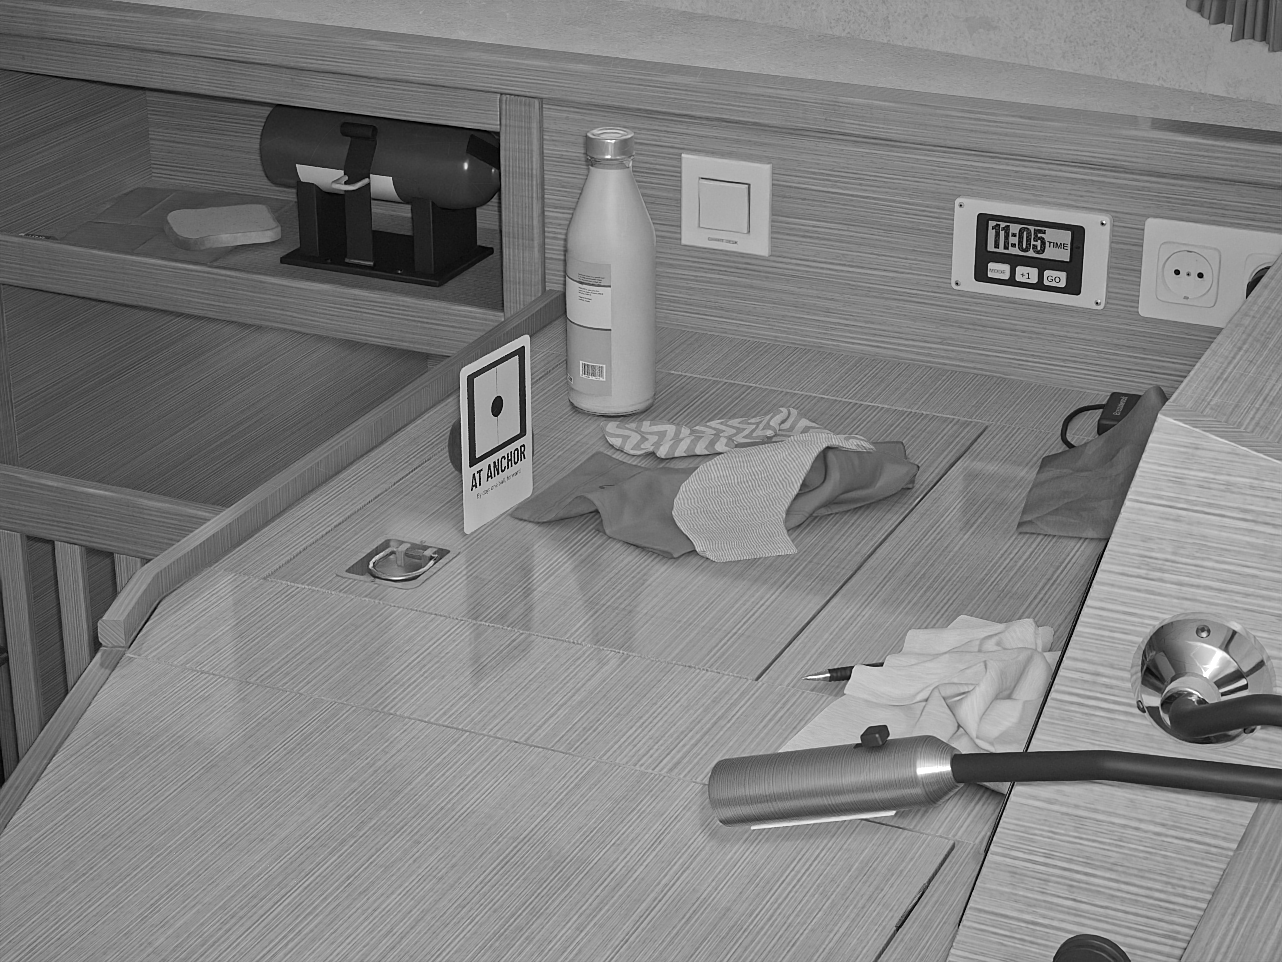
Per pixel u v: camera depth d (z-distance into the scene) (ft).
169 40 8.180
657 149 7.674
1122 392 7.342
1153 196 7.106
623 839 5.189
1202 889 3.922
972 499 6.698
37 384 9.283
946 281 7.444
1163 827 3.913
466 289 8.577
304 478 6.718
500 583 6.252
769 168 7.525
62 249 8.686
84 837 5.199
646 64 7.634
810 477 6.717
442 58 7.802
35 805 5.312
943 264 7.429
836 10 8.293
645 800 5.327
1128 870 3.963
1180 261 7.122
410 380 11.772
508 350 6.496
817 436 6.902
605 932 4.888
